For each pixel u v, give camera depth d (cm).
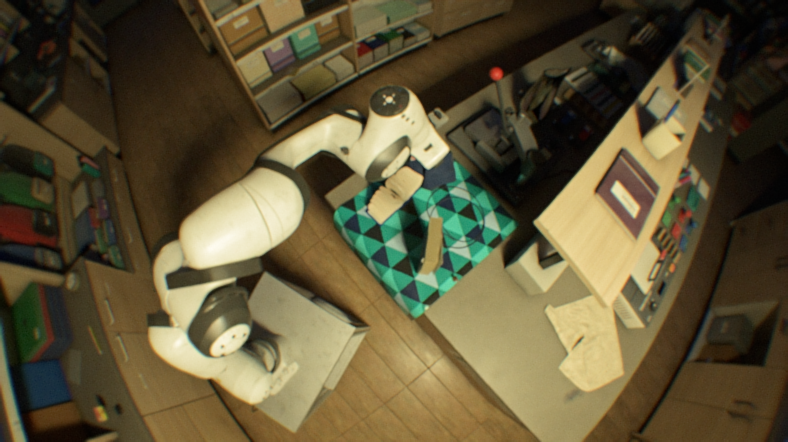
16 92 119.0
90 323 86.2
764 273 115.8
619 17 139.9
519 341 78.4
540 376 74.9
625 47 126.2
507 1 231.5
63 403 72.8
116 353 88.7
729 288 142.2
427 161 58.5
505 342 78.5
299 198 39.6
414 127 49.5
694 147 103.2
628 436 136.8
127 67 256.6
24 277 70.9
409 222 89.1
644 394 145.4
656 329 77.0
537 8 273.2
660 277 71.7
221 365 46.3
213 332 31.1
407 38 209.9
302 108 205.4
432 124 59.3
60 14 186.3
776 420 60.1
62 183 143.5
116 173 172.2
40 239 96.1
